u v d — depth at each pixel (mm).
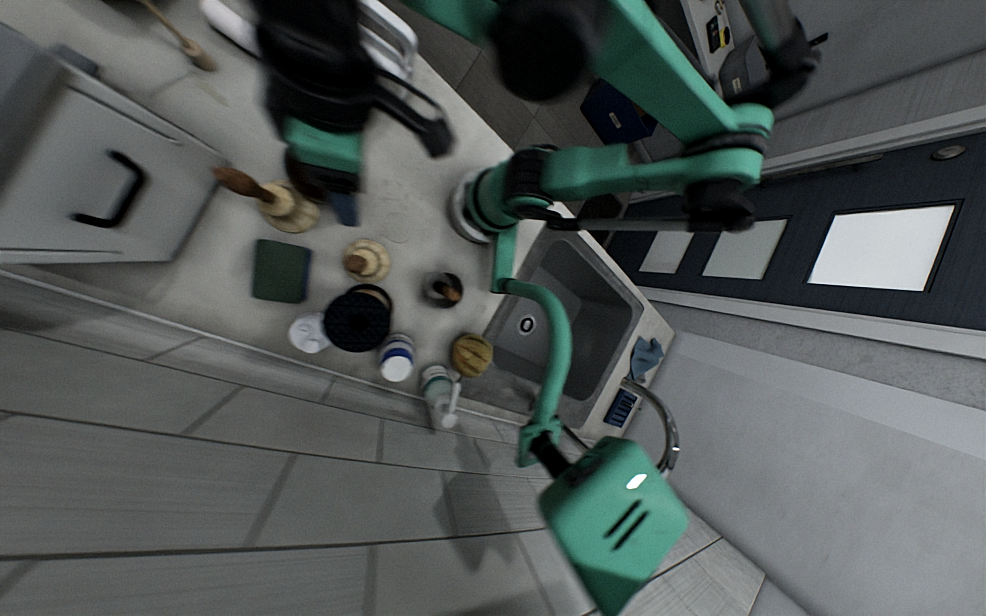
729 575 452
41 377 171
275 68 92
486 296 529
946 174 689
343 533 197
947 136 710
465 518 281
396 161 389
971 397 512
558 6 75
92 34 220
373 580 178
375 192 385
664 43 110
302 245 355
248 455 212
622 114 1382
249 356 334
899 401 505
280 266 325
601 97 1353
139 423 184
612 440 175
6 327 187
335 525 200
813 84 1012
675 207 1537
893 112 838
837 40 868
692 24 889
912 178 746
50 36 208
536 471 473
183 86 260
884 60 846
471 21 85
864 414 536
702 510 691
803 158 1017
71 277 251
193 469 178
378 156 375
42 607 97
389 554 201
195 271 303
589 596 122
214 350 305
